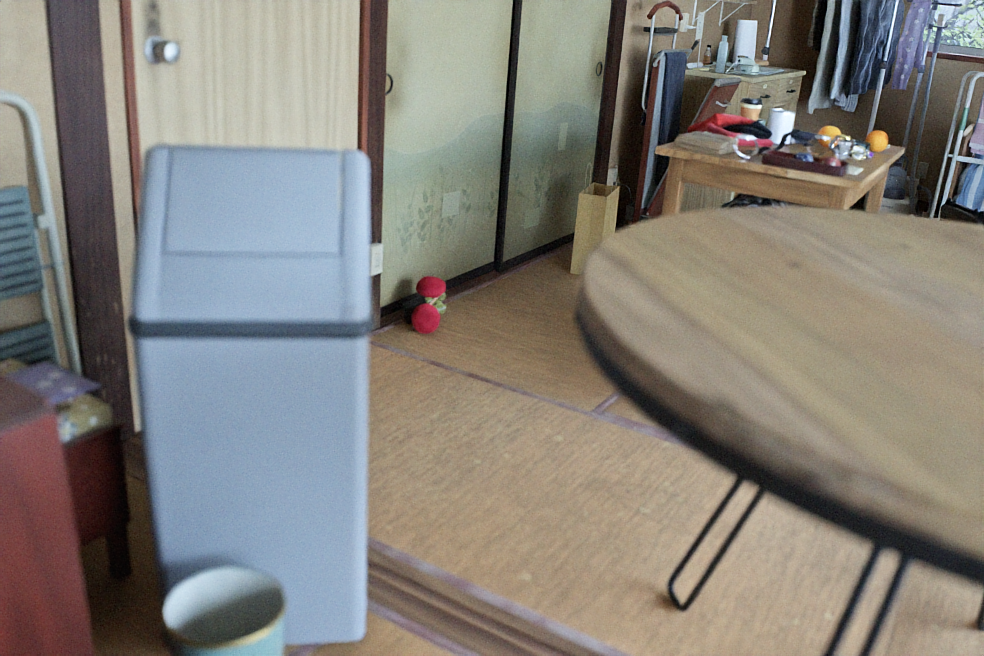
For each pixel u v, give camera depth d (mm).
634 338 944
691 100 4386
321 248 1305
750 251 1316
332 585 1465
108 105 1872
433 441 2243
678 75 4174
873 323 1048
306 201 1327
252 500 1378
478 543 1844
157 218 1276
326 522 1417
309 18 2325
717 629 1636
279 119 2328
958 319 1086
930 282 1234
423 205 3083
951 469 715
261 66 2225
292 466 1368
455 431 2302
